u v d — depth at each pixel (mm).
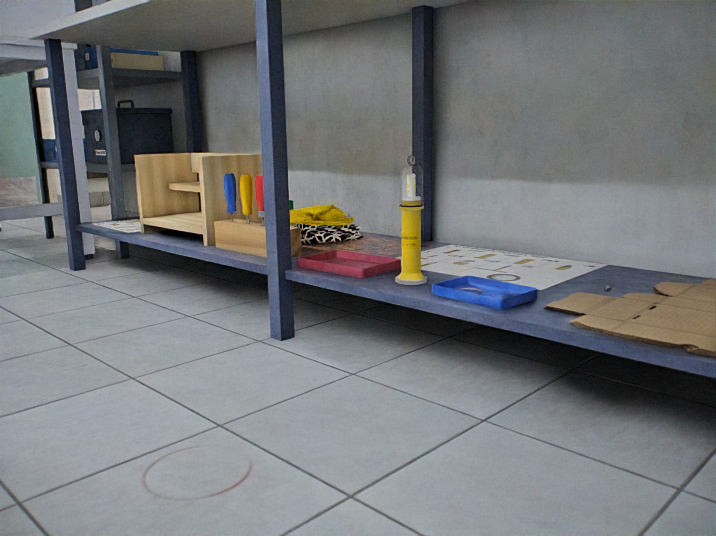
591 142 1444
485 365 1269
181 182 2057
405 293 1197
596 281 1266
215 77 2425
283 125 1360
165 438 985
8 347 1427
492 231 1666
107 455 936
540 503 798
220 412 1075
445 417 1042
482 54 1604
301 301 1776
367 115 1910
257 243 1585
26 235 3060
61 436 998
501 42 1562
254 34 2061
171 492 836
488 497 813
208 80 2461
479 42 1604
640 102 1356
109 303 1788
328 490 835
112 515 788
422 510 787
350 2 1579
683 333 910
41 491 843
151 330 1534
